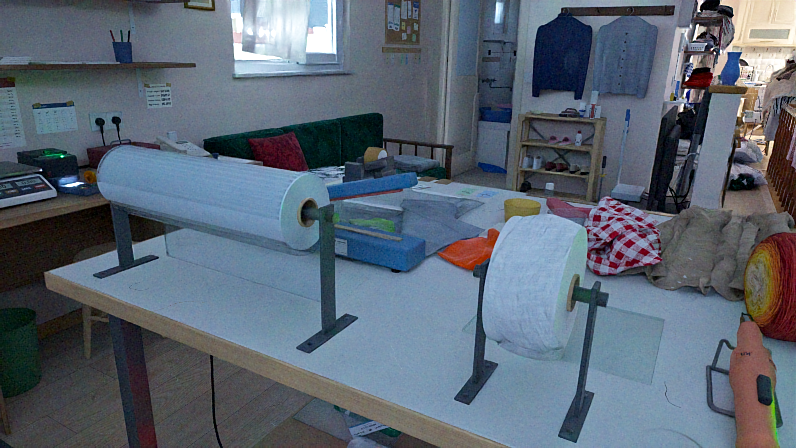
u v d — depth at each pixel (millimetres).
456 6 5235
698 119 3070
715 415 629
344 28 4140
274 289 931
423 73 5277
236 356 760
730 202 5119
